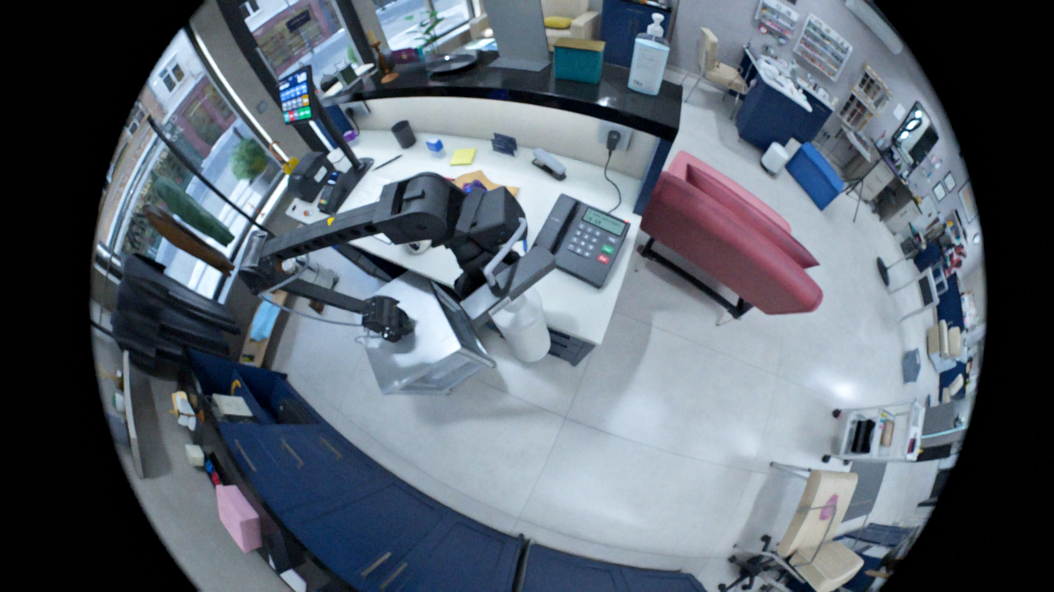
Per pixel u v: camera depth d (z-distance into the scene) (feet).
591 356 4.442
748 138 5.793
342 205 2.680
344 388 4.398
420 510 3.014
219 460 1.222
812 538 1.587
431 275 2.288
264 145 3.646
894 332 3.736
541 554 2.908
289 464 2.106
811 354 4.066
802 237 5.017
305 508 1.634
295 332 4.829
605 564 2.921
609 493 3.669
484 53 1.881
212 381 2.383
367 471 3.268
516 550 2.886
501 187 1.079
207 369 2.275
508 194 1.100
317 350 4.669
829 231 5.070
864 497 2.182
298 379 4.463
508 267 1.079
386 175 2.768
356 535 1.792
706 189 2.681
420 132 3.002
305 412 3.776
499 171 2.640
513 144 2.586
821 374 3.881
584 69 1.467
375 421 4.189
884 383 3.328
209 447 1.253
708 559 2.922
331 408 4.263
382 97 1.918
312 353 4.651
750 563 2.515
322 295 1.708
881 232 5.053
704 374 4.204
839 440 3.232
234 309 4.102
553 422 4.125
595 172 2.580
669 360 4.335
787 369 4.044
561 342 2.829
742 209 2.550
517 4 1.172
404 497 3.144
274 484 1.597
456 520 3.154
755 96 4.699
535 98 1.604
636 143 2.140
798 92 3.846
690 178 2.736
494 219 1.040
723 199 2.625
